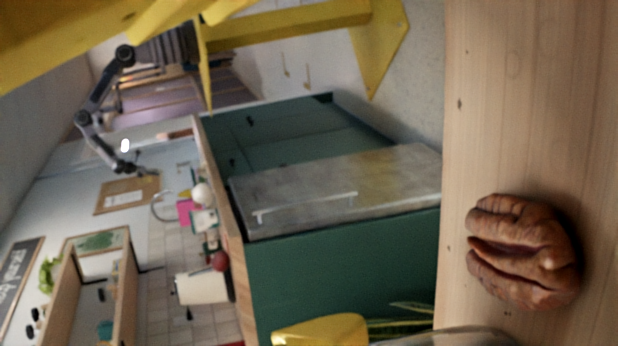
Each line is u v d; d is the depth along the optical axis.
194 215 1.972
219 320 2.330
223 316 2.350
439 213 1.633
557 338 0.088
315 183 1.891
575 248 0.079
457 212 0.118
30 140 5.002
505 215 0.086
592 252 0.075
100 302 2.506
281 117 2.917
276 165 2.251
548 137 0.080
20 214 4.153
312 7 2.307
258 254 1.682
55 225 3.773
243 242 1.882
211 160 2.354
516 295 0.085
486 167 0.101
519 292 0.084
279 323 1.833
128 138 5.963
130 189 4.046
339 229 1.648
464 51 0.099
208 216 1.969
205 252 2.504
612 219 0.069
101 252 3.186
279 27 2.310
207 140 2.650
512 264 0.083
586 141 0.071
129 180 4.243
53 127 5.999
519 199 0.086
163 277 2.767
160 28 0.055
